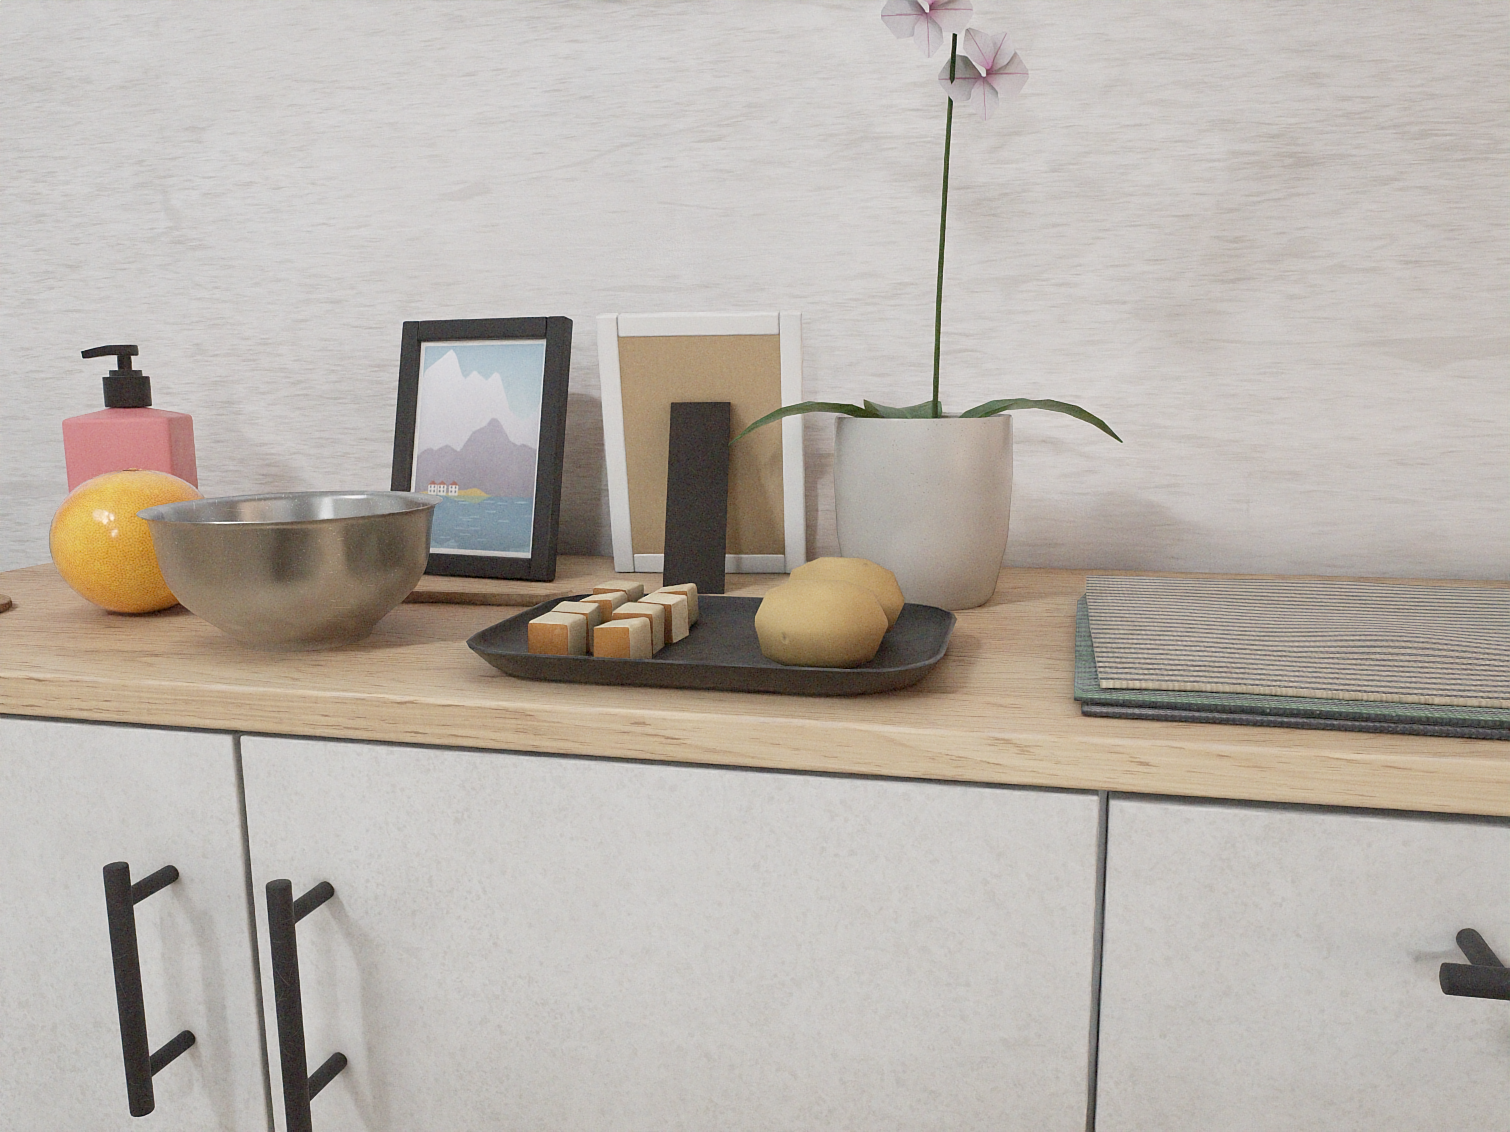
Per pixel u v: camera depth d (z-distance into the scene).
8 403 1.155
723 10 0.937
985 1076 0.546
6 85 1.100
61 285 1.120
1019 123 0.899
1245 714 0.524
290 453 1.090
